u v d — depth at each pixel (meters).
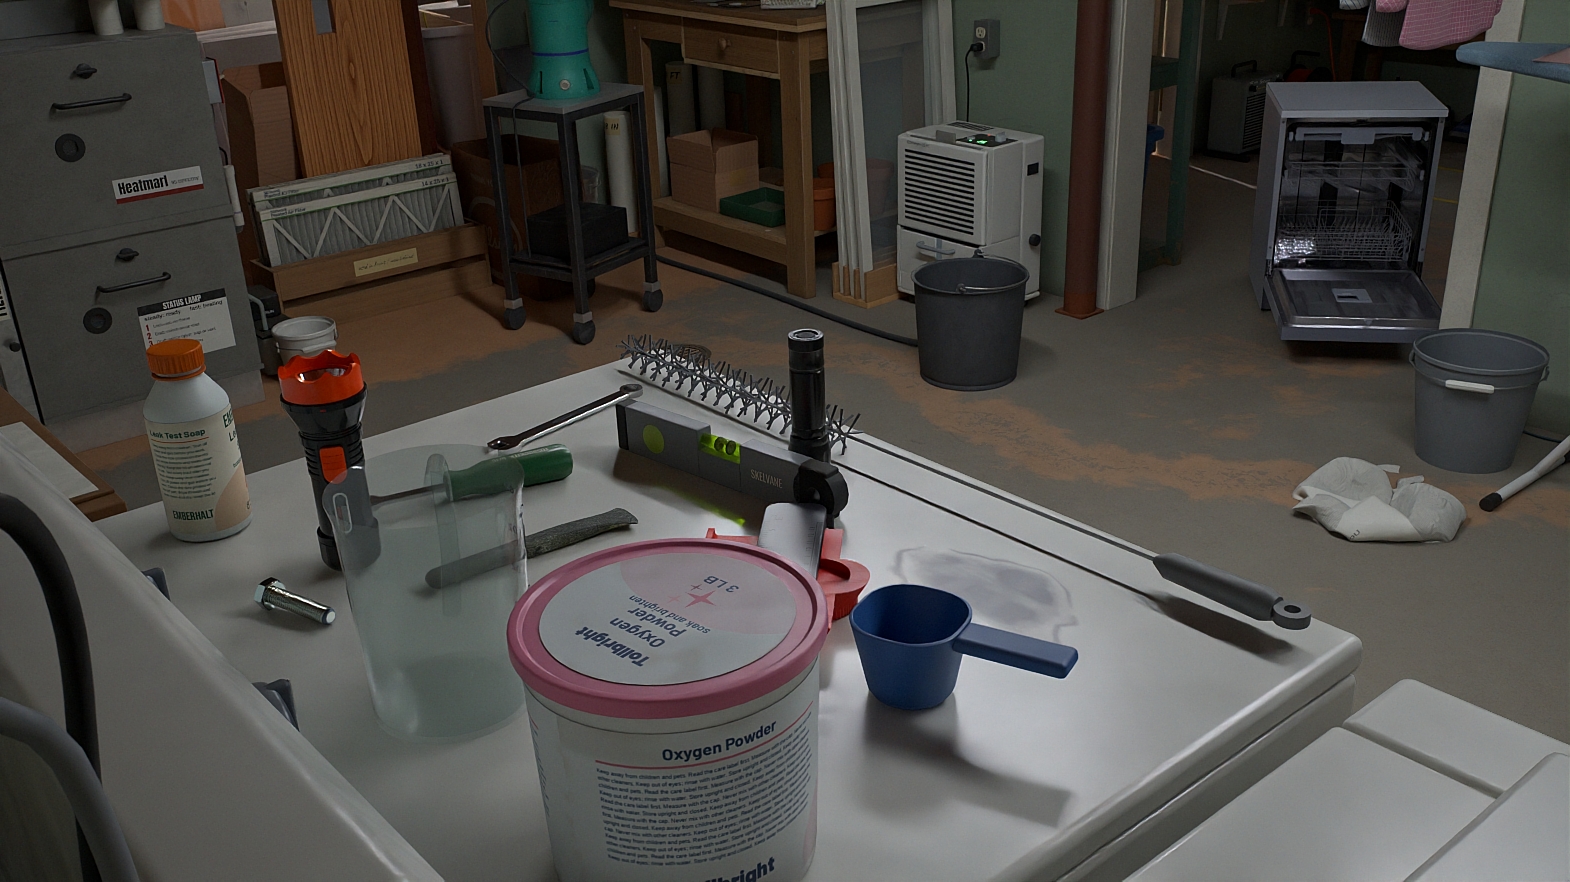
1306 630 0.909
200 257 3.579
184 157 3.488
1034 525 1.049
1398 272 4.011
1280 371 3.751
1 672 0.602
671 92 5.085
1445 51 6.163
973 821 0.754
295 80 4.350
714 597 0.704
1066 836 0.743
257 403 3.805
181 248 3.544
